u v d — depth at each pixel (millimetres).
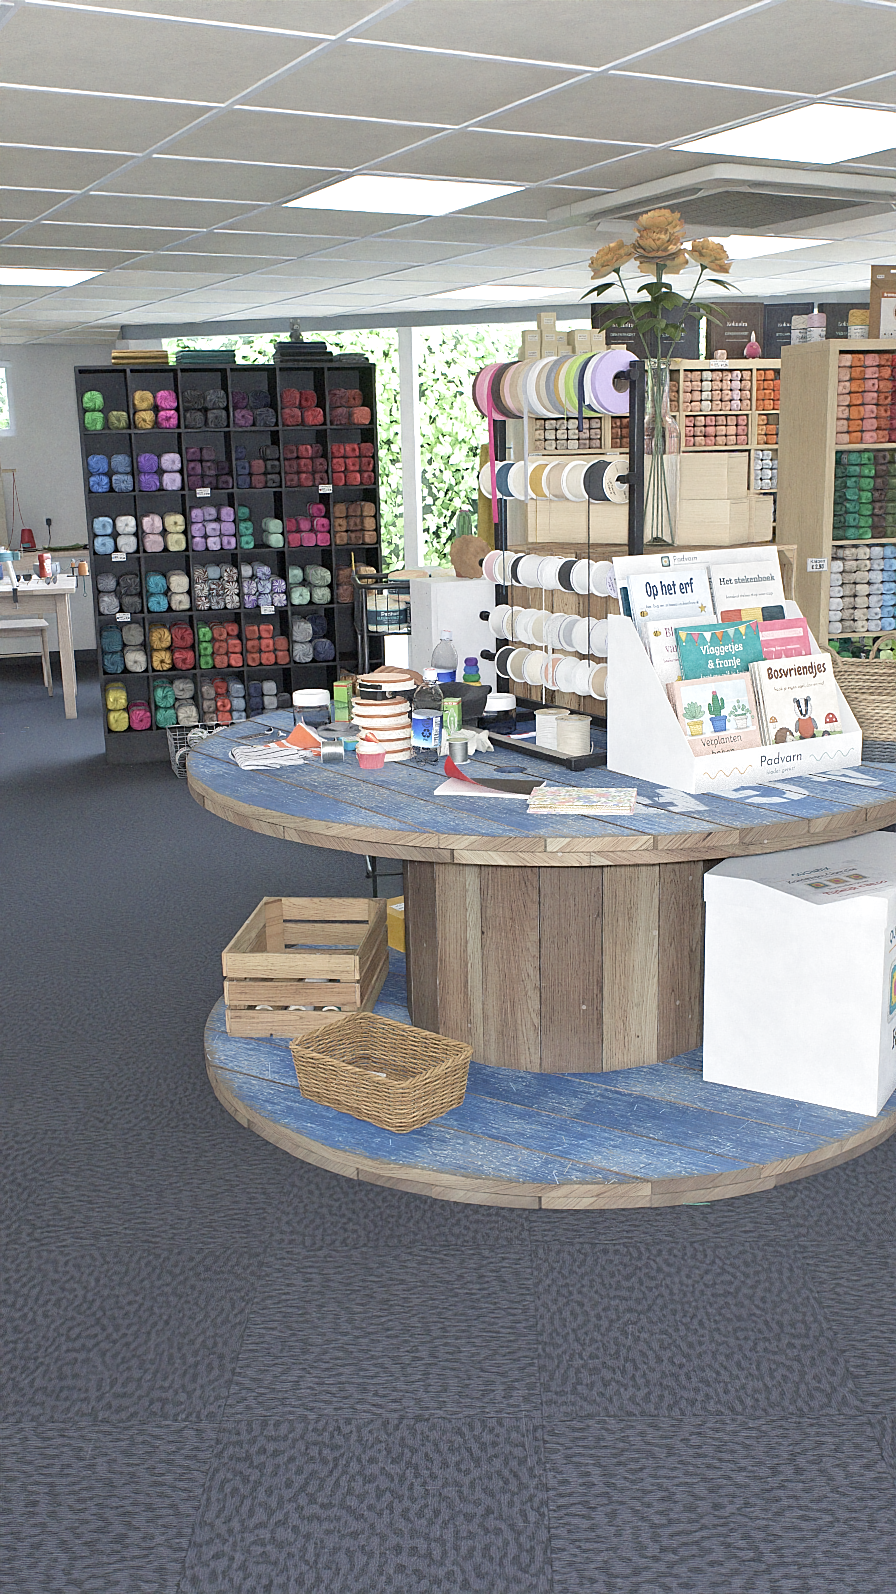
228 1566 1964
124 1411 2287
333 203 4720
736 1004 3207
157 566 7219
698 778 2983
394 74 3143
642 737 3109
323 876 5125
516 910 3275
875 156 4194
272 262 6236
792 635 3263
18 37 2798
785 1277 2608
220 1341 2461
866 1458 2142
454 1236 2770
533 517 4117
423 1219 2834
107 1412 2285
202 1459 2173
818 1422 2222
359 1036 3396
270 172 4217
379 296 7742
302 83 3201
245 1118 3228
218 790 3123
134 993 4057
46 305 7794
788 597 3817
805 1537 1991
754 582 3282
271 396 7046
